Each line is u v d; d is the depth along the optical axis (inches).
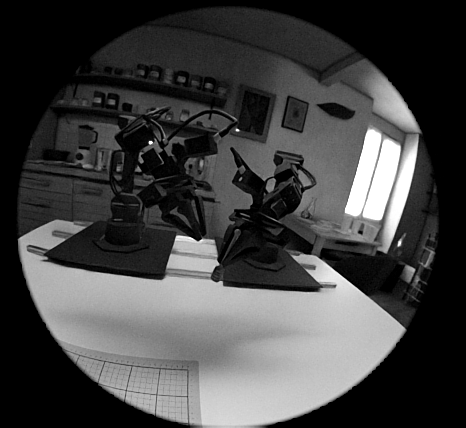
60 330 11.80
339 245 62.33
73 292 16.24
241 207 84.45
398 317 66.57
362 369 13.54
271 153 80.13
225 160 77.78
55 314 13.02
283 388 11.81
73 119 63.19
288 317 19.87
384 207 113.30
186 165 75.21
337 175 88.15
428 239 75.18
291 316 20.12
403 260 114.49
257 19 50.71
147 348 13.05
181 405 9.47
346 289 28.41
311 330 18.34
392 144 99.88
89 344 11.80
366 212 109.22
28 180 46.64
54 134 62.17
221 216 84.03
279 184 16.70
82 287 17.28
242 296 22.15
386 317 21.92
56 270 18.35
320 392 11.50
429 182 101.66
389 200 112.26
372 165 100.60
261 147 78.75
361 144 85.94
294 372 13.27
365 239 66.51
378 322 20.76
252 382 12.05
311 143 81.78
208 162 76.57
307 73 73.09
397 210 105.77
